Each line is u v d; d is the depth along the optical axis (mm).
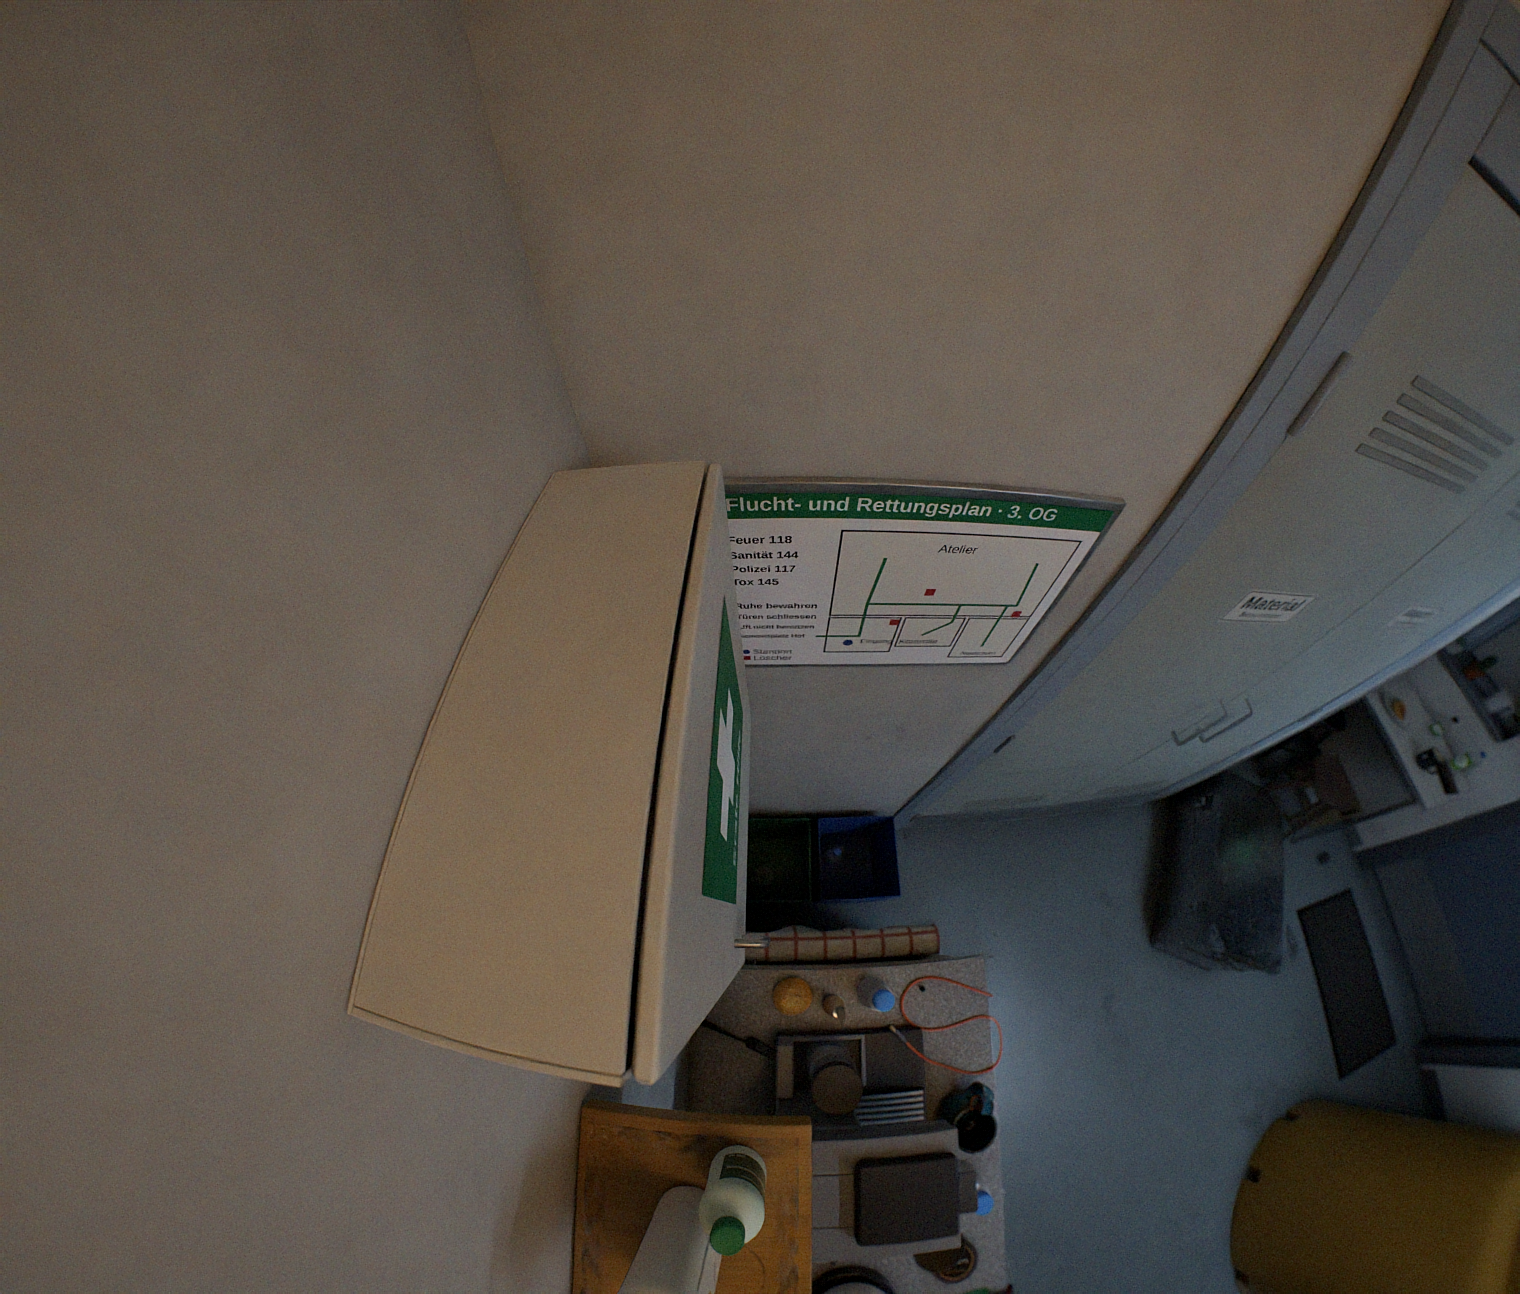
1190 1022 1136
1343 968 1071
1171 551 414
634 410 327
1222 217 161
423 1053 138
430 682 183
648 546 243
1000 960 1402
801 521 412
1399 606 455
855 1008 703
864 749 952
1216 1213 673
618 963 127
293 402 100
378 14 66
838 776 1119
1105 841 1626
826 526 417
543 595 224
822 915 1551
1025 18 105
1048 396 300
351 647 137
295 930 98
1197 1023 1127
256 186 63
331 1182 73
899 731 868
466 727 179
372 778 144
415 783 162
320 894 111
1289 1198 533
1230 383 256
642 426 339
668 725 181
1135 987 1262
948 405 317
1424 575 383
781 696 740
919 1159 386
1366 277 144
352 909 123
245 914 82
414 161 116
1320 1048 915
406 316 142
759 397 320
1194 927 1171
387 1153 100
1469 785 843
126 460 54
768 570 470
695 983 174
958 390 306
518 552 246
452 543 197
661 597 220
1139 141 142
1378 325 167
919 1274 399
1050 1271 699
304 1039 88
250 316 77
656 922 136
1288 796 1613
